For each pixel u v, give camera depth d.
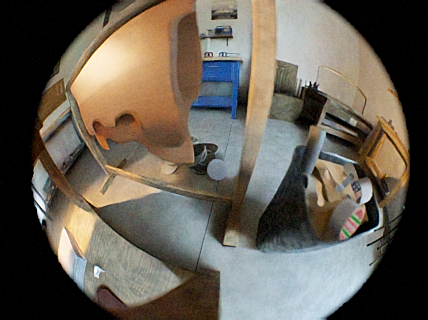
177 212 0.639
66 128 0.668
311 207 0.193
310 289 0.205
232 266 0.419
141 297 0.142
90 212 0.366
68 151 0.803
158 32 0.120
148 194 0.715
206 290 0.134
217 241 0.523
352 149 1.170
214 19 0.901
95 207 0.532
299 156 0.320
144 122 0.314
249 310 0.205
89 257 0.161
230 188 0.771
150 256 0.306
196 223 0.596
